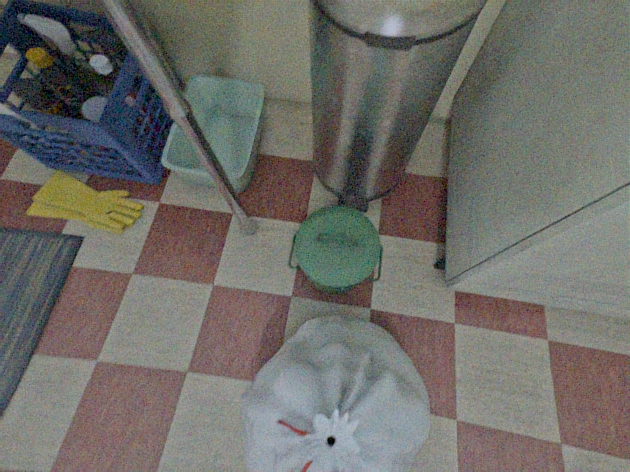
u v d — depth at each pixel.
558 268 0.618
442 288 0.954
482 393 0.864
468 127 0.882
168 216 1.027
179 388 0.864
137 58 0.431
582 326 0.923
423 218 1.029
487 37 0.871
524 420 0.847
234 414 0.844
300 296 0.943
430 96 0.673
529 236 0.537
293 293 0.946
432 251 0.992
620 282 0.638
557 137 0.508
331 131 0.784
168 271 0.968
